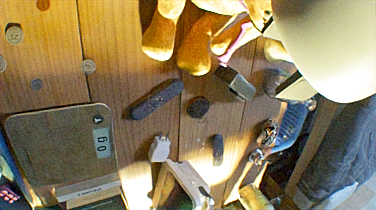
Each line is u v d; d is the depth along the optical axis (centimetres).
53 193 37.4
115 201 38.9
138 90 34.7
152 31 27.4
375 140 171.6
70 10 24.8
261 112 50.3
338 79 6.4
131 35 29.9
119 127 36.6
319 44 6.3
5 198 30.9
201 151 48.3
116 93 33.3
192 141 45.5
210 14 30.3
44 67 26.7
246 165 59.3
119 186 40.3
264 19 18.2
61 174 34.1
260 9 17.7
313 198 182.2
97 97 32.3
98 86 31.5
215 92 41.5
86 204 36.3
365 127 139.6
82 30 26.7
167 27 27.6
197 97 39.7
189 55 31.1
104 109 31.8
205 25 30.3
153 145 40.5
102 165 36.8
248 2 18.9
